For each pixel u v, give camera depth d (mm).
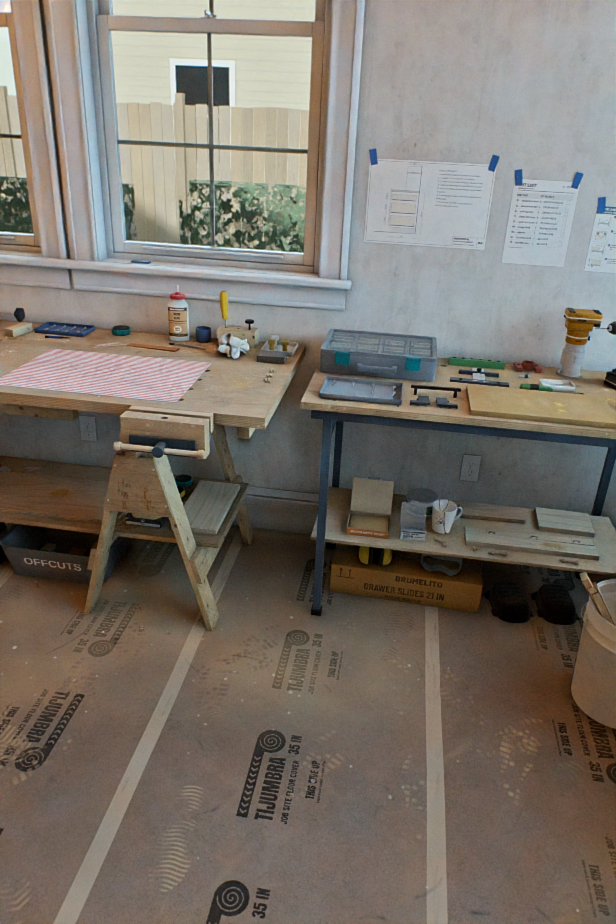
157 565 2816
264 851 1731
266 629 2489
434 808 1861
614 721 2127
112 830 1764
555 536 2548
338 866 1704
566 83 2219
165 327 2781
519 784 1942
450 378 2395
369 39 2249
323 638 2459
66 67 2410
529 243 2440
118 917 1573
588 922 1608
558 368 2579
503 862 1732
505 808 1871
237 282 2639
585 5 2125
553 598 2619
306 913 1599
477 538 2488
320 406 2153
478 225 2439
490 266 2493
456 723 2132
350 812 1839
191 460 3027
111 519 2366
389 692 2237
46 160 2554
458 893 1656
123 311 2779
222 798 1861
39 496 2626
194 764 1955
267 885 1654
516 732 2110
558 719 2165
